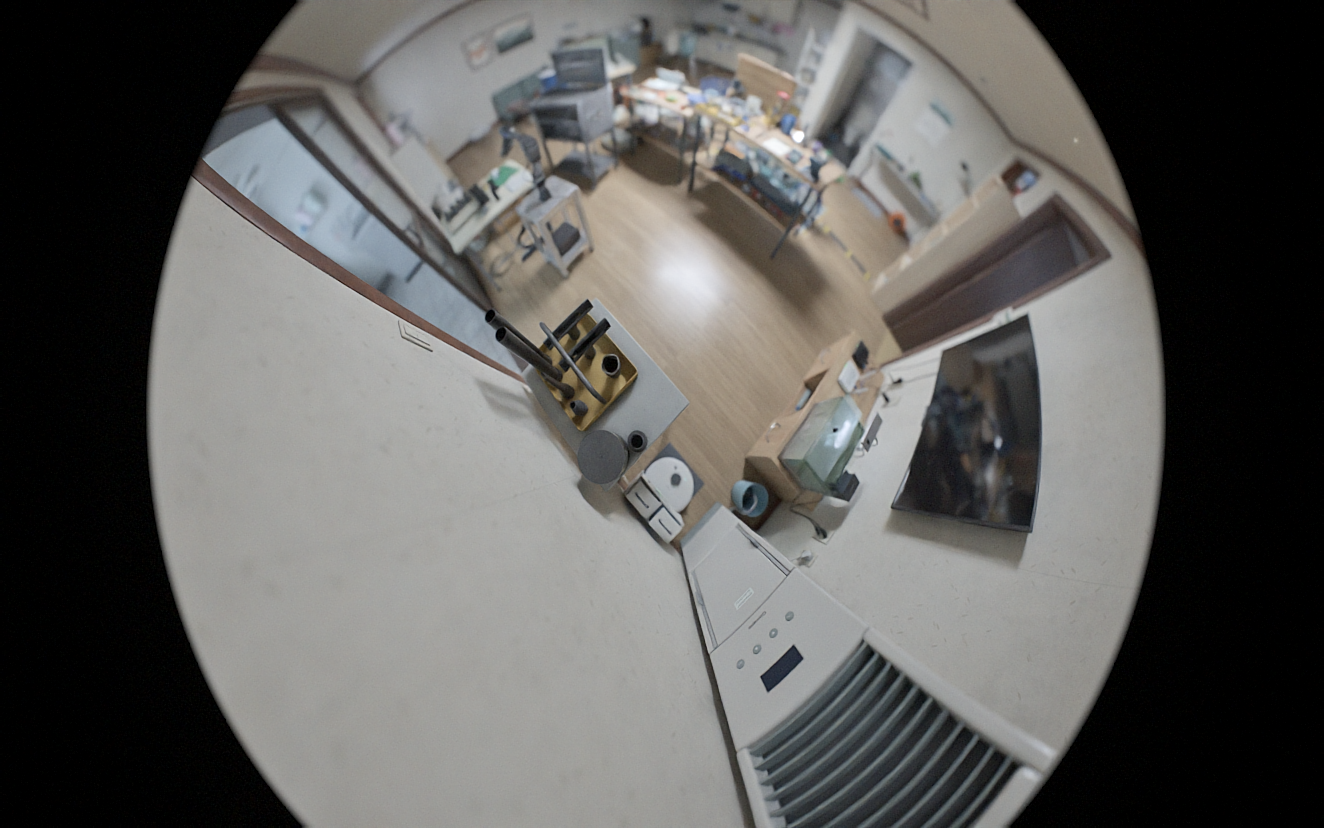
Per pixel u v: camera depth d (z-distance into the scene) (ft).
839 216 6.376
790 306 5.733
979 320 1.644
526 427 2.734
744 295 5.750
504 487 1.573
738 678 1.311
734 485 5.082
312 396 0.367
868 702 0.528
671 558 3.967
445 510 0.929
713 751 0.804
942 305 3.450
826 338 5.626
